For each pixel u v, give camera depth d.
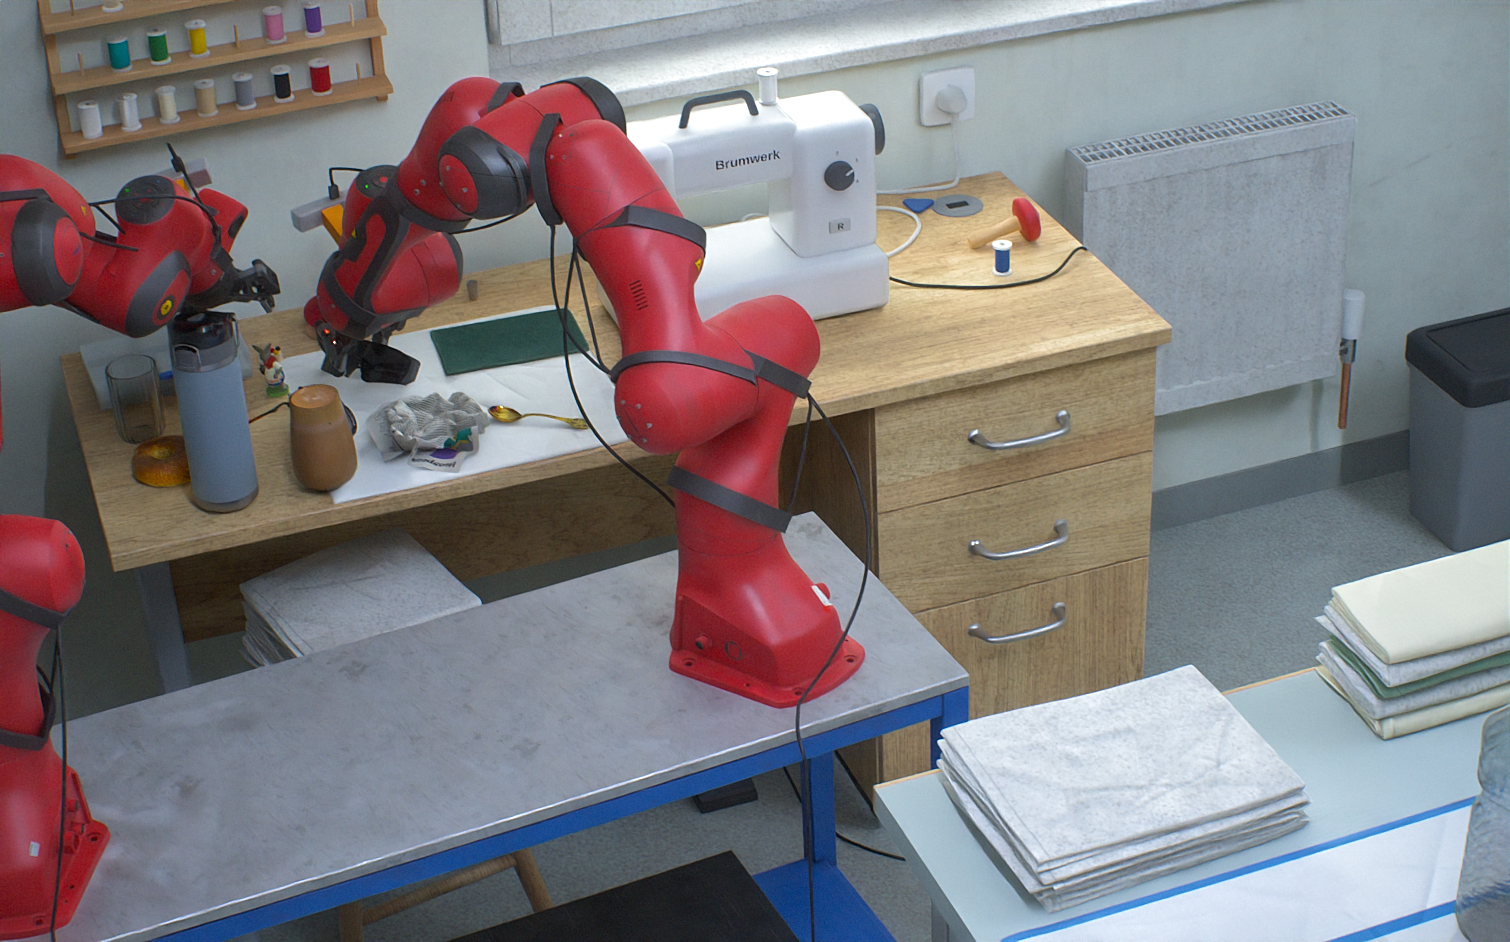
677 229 2.656
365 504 3.102
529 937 3.040
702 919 3.059
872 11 3.824
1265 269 4.052
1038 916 2.180
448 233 3.100
